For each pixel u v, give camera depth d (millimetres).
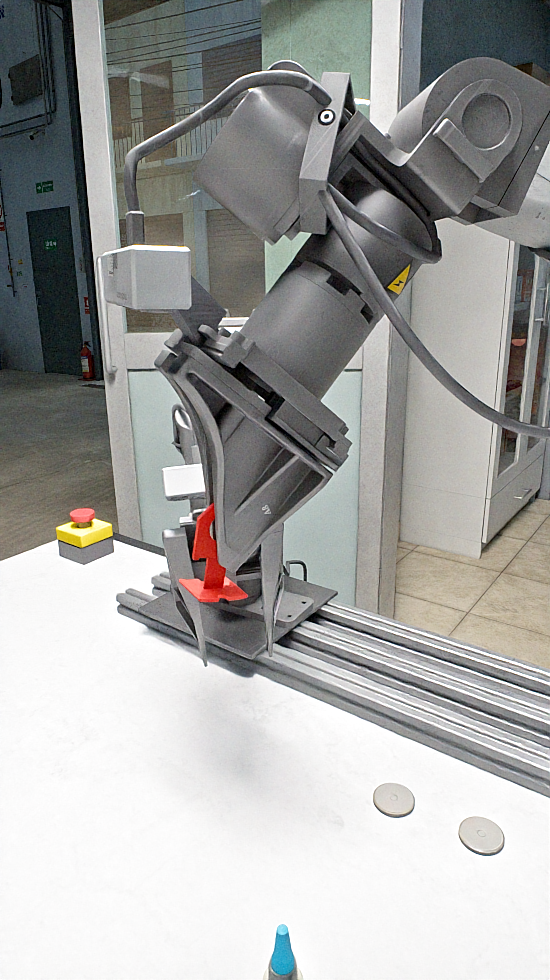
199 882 494
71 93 6778
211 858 516
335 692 693
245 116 285
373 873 500
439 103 287
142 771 610
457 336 2513
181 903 477
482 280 2399
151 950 442
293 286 313
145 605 852
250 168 293
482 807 562
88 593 964
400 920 462
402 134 318
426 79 2367
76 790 587
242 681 748
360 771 607
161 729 668
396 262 314
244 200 305
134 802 573
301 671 716
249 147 289
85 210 7230
